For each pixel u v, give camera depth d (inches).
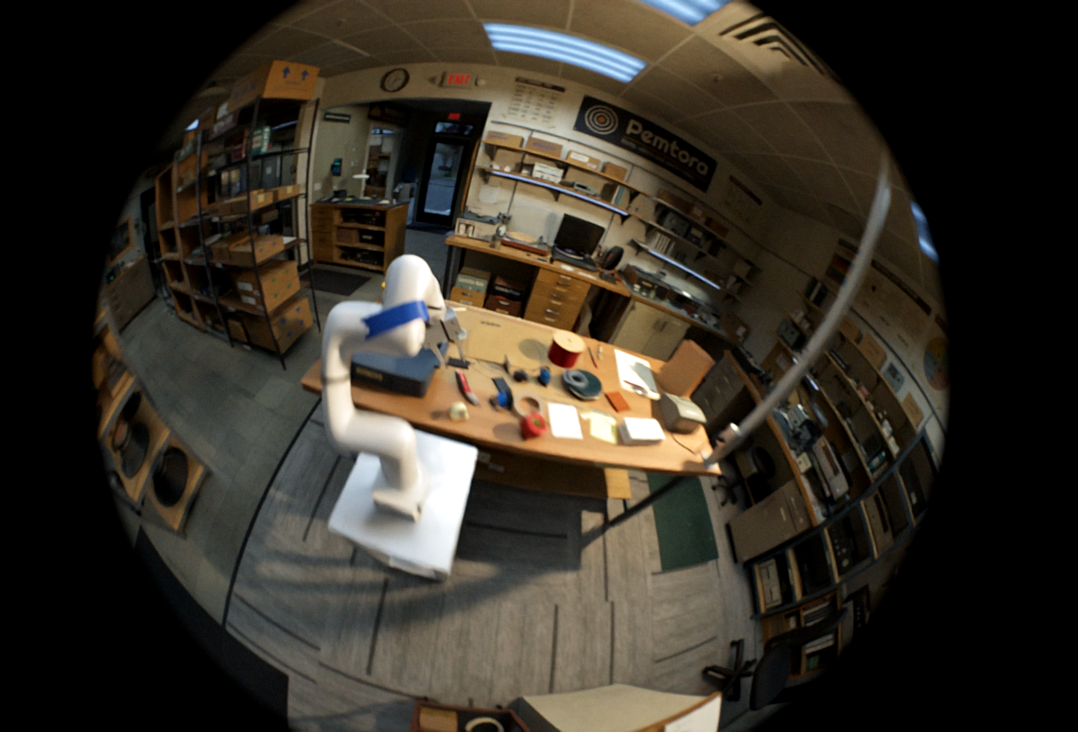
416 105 123.01
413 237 176.33
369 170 174.57
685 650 30.34
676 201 78.94
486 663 28.16
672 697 12.65
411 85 58.86
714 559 52.24
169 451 20.68
